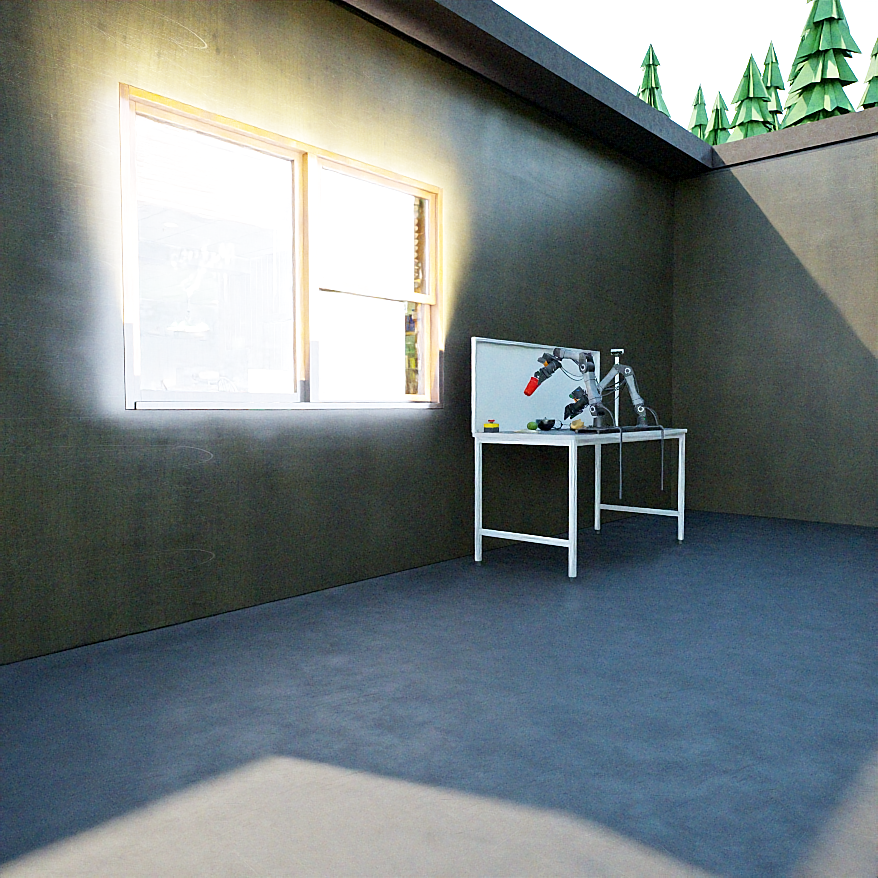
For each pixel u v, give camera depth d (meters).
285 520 3.702
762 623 3.288
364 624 3.282
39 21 2.793
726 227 6.585
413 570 4.366
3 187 2.718
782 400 6.316
